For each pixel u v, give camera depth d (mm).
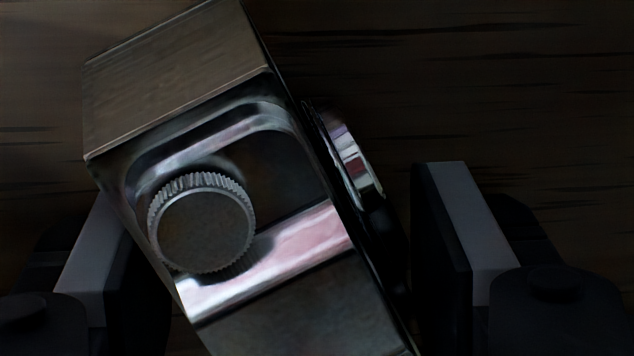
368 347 114
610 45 146
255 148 105
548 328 87
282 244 109
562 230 161
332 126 124
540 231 120
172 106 108
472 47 142
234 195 103
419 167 131
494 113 148
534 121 150
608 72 149
